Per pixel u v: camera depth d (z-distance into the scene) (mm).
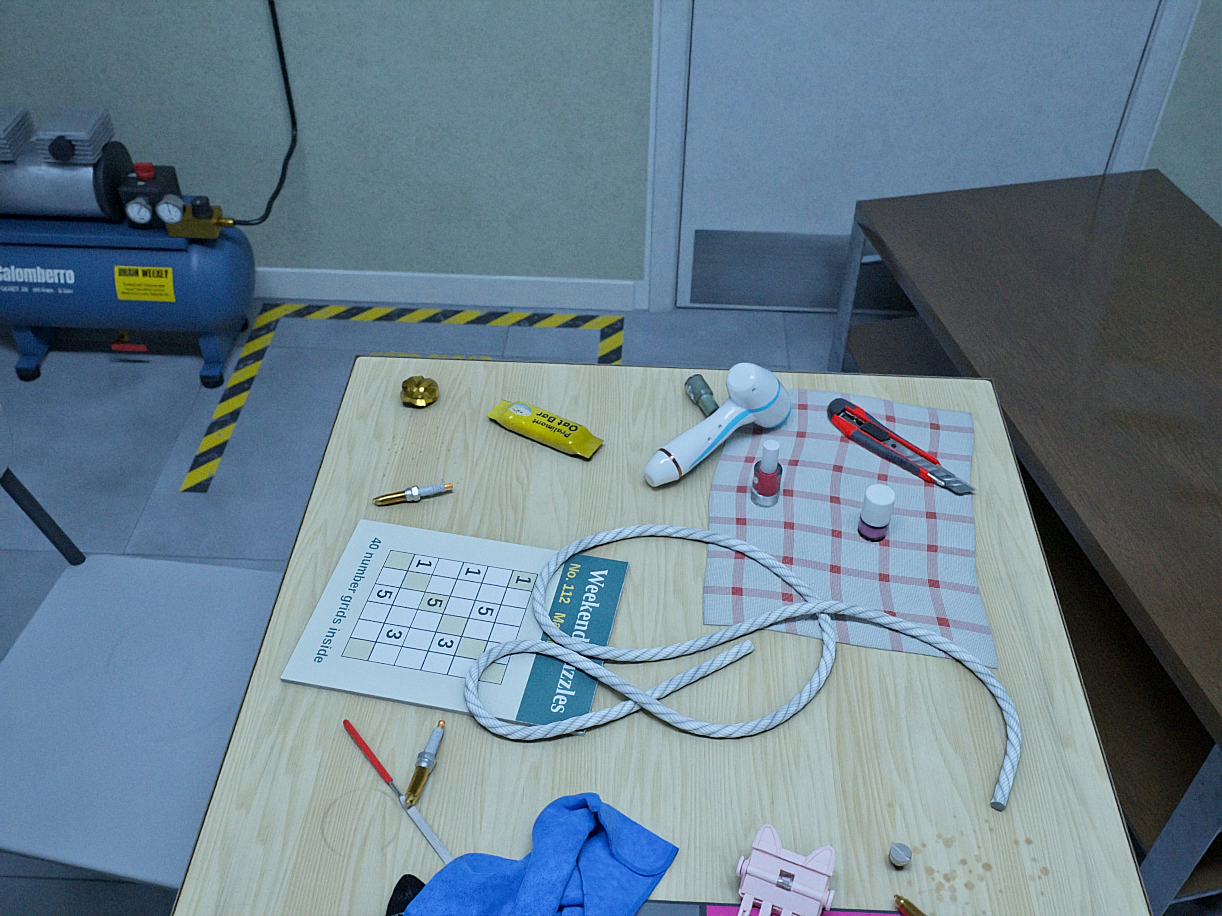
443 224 2530
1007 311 1904
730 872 881
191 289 2274
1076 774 946
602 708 987
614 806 920
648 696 972
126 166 2276
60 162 2186
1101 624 1796
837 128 2345
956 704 994
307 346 2541
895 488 1182
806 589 1069
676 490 1177
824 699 996
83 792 1234
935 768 948
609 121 2354
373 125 2383
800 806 922
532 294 2627
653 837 893
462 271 2609
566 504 1161
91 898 1632
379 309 2641
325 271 2614
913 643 1039
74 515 2165
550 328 2598
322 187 2483
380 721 975
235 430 2341
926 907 863
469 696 975
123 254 2268
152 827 1205
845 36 2220
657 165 2399
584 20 2220
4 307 2317
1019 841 902
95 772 1251
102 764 1258
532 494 1171
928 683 1009
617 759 951
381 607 1057
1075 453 1658
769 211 2476
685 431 1180
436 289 2630
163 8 2241
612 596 1069
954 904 865
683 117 2342
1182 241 2062
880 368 2245
